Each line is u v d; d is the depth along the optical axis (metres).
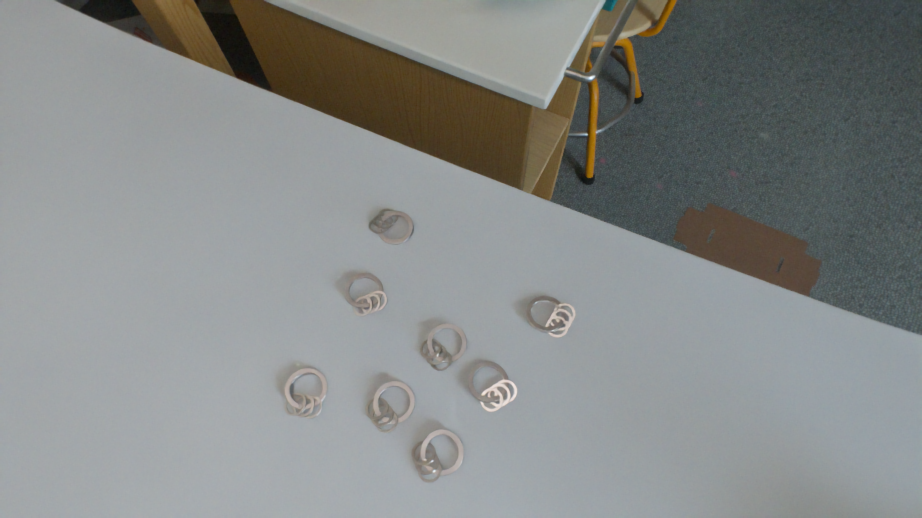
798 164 1.488
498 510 0.429
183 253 0.523
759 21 1.685
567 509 0.428
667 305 0.492
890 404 0.456
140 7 0.818
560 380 0.467
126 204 0.545
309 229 0.531
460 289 0.502
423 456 0.441
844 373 0.466
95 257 0.523
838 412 0.454
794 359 0.471
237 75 1.649
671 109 1.571
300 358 0.480
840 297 1.339
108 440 0.458
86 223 0.538
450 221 0.531
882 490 0.433
